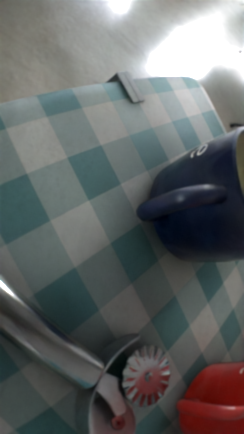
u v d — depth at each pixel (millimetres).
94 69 1262
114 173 212
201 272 249
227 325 259
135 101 241
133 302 198
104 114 218
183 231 195
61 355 134
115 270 194
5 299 125
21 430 127
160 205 159
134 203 217
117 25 1464
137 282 204
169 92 280
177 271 230
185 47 1893
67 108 198
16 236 159
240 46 2911
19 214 162
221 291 262
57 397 149
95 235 191
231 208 161
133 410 172
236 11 3980
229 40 2696
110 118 221
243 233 163
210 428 162
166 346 207
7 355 139
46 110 187
